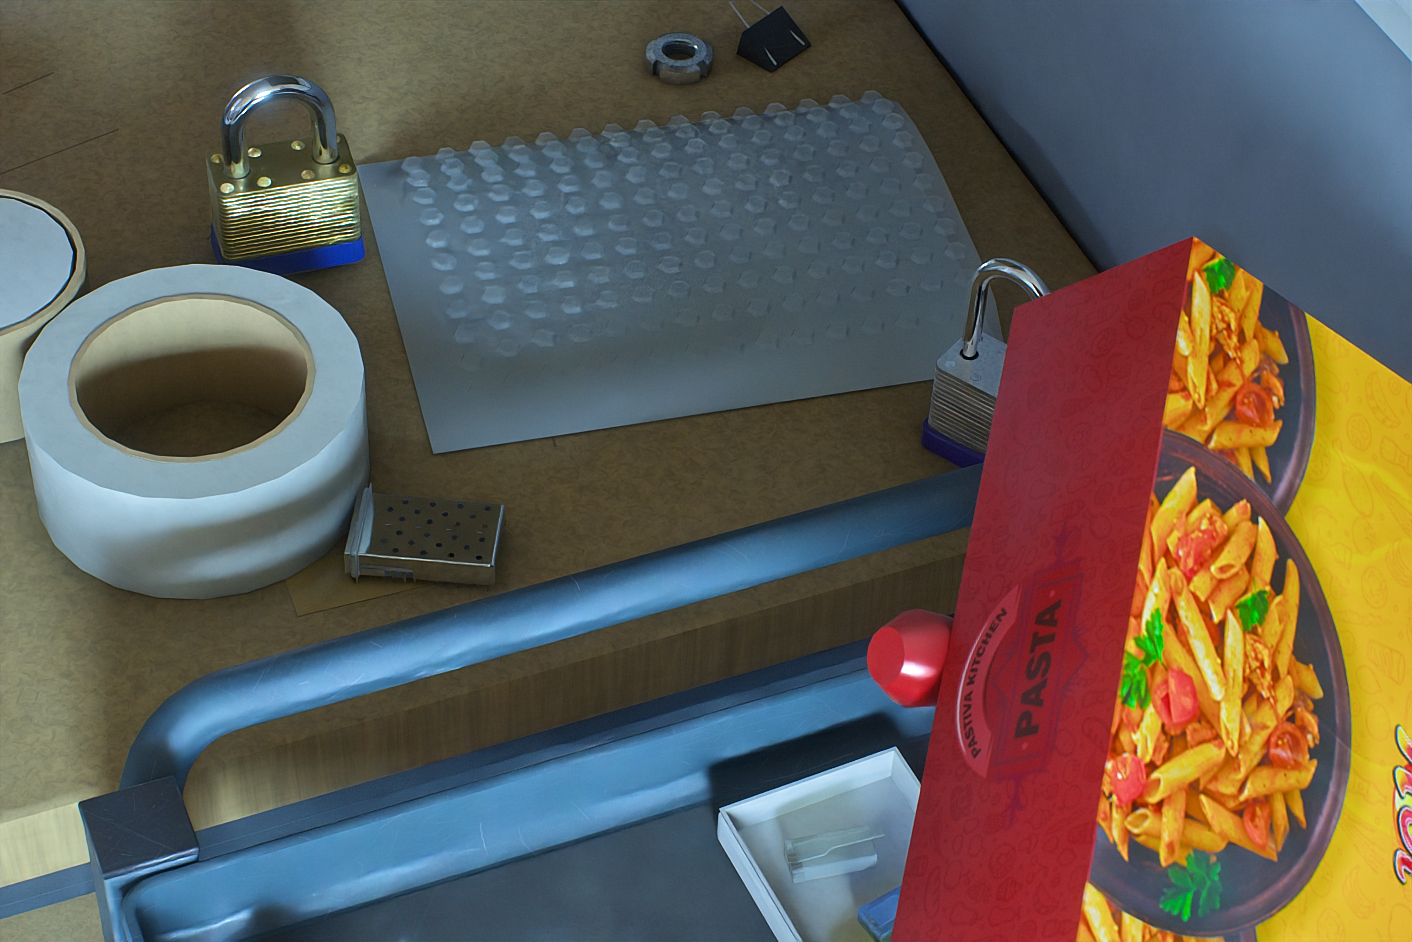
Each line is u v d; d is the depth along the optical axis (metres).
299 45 1.161
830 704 0.863
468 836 0.838
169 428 1.005
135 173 1.101
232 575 0.944
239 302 0.980
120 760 0.901
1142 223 1.047
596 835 0.850
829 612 0.971
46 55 1.150
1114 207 1.065
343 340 0.970
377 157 1.113
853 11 1.191
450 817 0.829
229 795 0.914
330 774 0.927
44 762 0.899
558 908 0.831
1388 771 0.676
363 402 0.963
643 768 0.849
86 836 0.816
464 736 0.940
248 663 0.848
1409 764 0.681
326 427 0.940
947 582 0.985
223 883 0.809
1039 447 0.690
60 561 0.959
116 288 0.983
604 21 1.180
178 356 0.997
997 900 0.628
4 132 1.115
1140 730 0.628
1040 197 1.112
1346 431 0.696
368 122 1.128
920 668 0.681
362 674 0.852
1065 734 0.634
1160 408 0.659
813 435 1.015
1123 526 0.651
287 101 1.135
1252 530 0.666
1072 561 0.660
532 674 0.933
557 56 1.162
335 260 1.059
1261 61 0.940
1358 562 0.687
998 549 0.684
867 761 0.857
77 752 0.902
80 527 0.939
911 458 1.008
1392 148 0.880
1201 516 0.657
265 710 0.844
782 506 0.990
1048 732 0.639
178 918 0.812
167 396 1.008
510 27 1.174
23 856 0.896
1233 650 0.653
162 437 1.001
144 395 1.002
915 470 1.004
